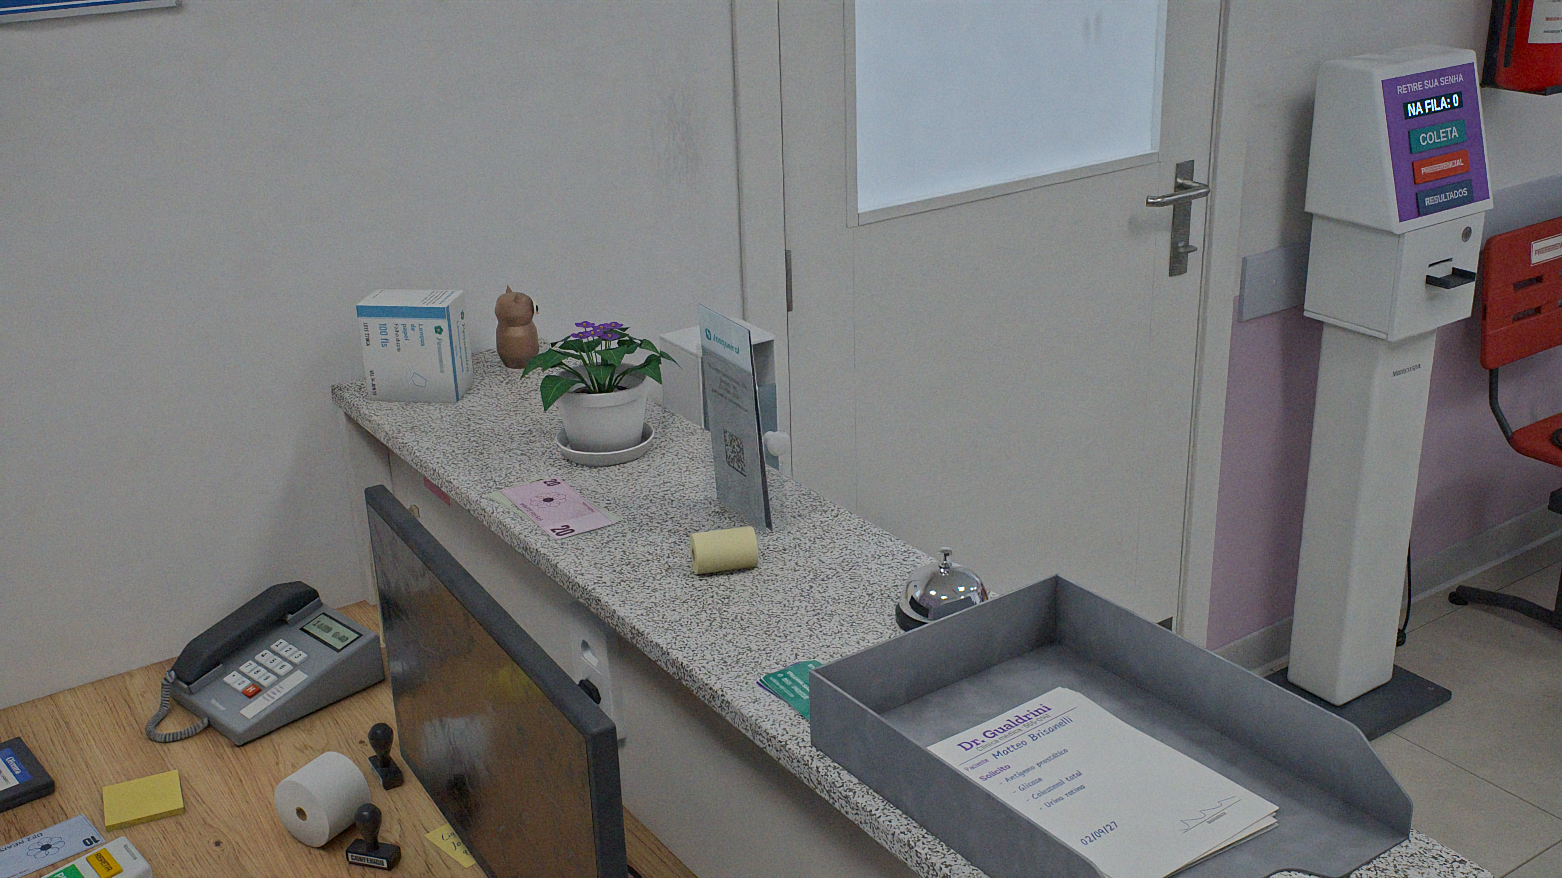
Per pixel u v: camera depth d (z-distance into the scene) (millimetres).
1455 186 2802
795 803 1373
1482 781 2962
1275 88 2843
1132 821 1129
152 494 1929
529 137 2067
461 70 1989
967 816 1093
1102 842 1108
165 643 1994
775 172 2281
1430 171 2764
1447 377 3423
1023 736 1231
